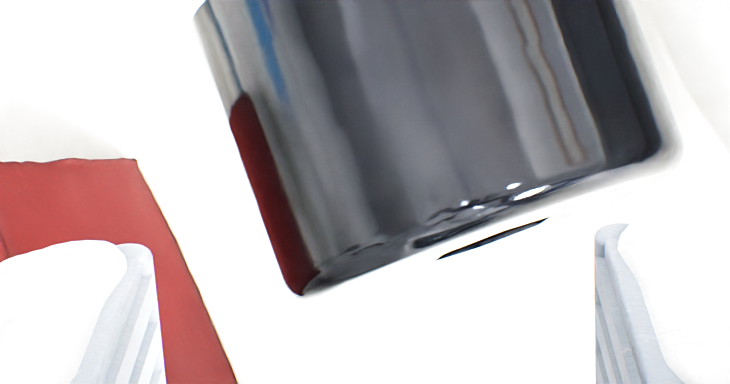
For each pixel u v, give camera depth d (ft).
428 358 0.989
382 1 0.787
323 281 0.820
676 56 0.938
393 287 0.996
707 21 0.932
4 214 0.901
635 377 0.448
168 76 1.043
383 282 0.907
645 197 0.945
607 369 0.496
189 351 0.997
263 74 0.816
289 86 0.807
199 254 1.038
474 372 0.980
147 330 0.517
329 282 0.819
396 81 0.785
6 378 0.447
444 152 0.780
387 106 0.786
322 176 0.803
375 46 0.787
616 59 0.815
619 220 0.950
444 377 0.986
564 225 0.961
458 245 0.831
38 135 1.075
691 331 0.450
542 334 0.966
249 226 1.026
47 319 0.474
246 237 1.027
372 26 0.788
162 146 1.045
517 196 0.779
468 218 0.779
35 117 1.075
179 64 1.040
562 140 0.786
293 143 0.811
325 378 1.011
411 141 0.783
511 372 0.973
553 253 0.963
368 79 0.788
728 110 0.929
